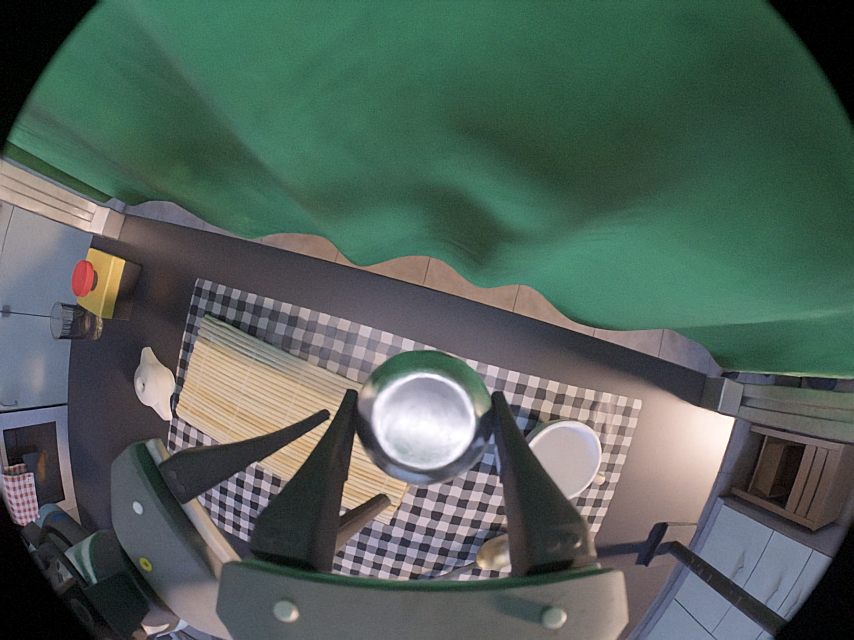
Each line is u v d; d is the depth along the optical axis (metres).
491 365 0.312
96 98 0.072
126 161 0.131
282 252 0.316
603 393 0.310
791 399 0.198
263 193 0.215
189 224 1.163
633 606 0.295
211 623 0.090
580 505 0.304
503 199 0.140
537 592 0.065
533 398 0.310
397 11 0.059
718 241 0.101
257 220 0.274
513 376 0.311
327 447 0.117
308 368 0.300
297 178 0.136
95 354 0.308
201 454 0.117
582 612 0.058
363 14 0.059
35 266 0.651
